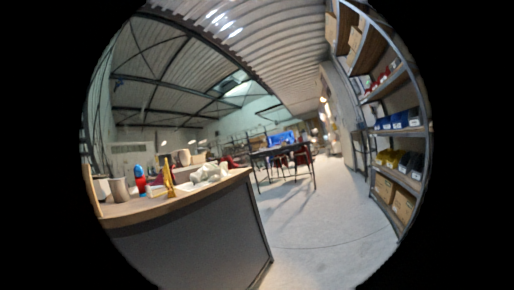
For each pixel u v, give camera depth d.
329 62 1.773
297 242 0.718
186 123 9.807
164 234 0.156
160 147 8.671
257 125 9.133
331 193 1.401
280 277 0.337
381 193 0.540
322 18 0.769
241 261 0.332
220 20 0.811
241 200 0.514
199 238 0.248
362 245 0.266
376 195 0.620
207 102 7.361
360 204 0.786
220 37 1.174
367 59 0.490
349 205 0.903
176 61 2.863
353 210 0.775
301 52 1.805
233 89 6.302
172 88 4.102
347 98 1.700
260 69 2.293
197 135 13.078
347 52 0.801
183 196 0.255
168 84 3.843
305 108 6.384
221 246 0.302
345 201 1.026
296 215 1.206
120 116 3.232
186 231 0.224
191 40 2.255
